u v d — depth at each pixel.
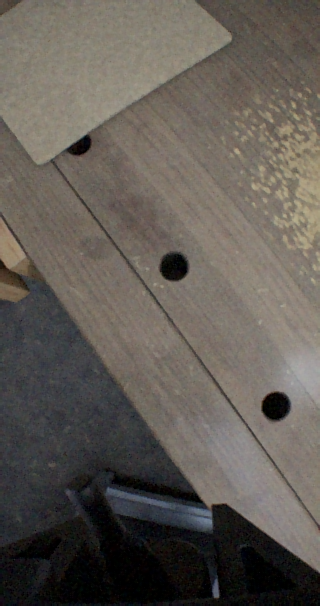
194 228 0.288
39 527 1.146
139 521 0.954
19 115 0.310
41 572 0.064
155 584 0.094
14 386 1.195
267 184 0.284
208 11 0.303
